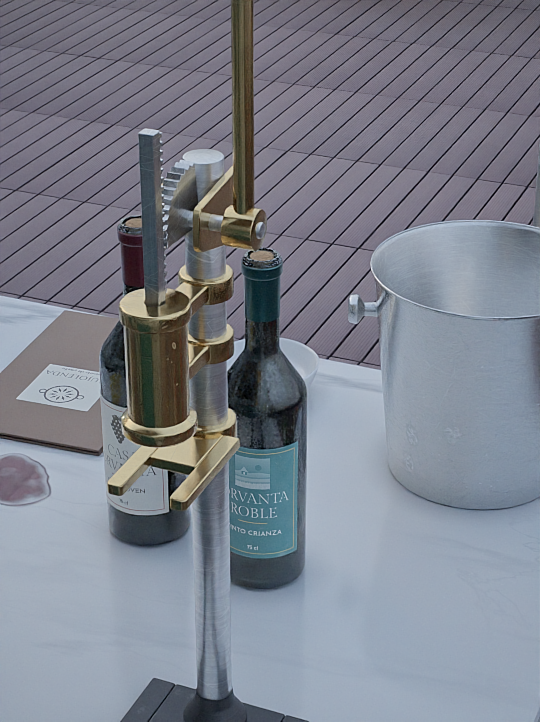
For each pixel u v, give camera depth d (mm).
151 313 948
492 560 1400
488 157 4828
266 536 1331
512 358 1376
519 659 1279
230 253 4218
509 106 5237
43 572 1385
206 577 1124
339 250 4225
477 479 1449
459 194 4567
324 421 1612
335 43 5854
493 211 4459
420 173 4712
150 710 1211
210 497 1092
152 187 922
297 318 3871
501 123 5094
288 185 4631
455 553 1409
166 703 1218
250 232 951
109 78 5500
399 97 5319
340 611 1335
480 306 1564
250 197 951
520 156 4835
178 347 962
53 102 5279
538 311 1540
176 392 974
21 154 4853
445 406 1414
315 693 1243
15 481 1514
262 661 1277
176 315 948
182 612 1334
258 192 4584
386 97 5319
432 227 1526
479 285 1555
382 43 5853
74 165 4773
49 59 5690
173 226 955
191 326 1035
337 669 1269
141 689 1247
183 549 1415
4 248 4239
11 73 5549
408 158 4821
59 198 4548
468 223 1533
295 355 1690
